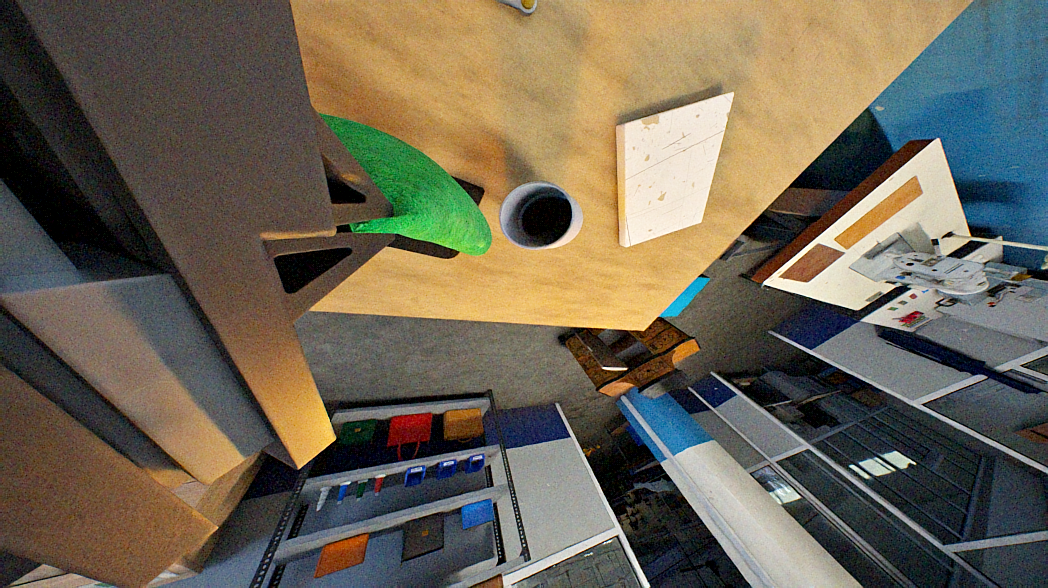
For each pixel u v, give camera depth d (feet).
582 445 15.033
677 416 9.462
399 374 5.531
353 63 0.691
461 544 4.954
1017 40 1.480
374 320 4.335
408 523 4.329
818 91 1.142
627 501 23.844
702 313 7.709
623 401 10.700
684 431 8.814
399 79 0.737
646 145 1.022
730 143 1.195
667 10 0.802
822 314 9.248
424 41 0.700
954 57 1.681
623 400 10.709
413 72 0.735
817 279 2.968
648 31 0.825
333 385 5.162
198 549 3.592
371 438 5.403
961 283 2.500
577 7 0.740
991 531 9.342
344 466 5.545
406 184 0.278
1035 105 1.822
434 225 0.298
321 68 0.680
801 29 0.950
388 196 0.259
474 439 7.019
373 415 5.699
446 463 5.134
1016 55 1.556
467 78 0.777
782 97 1.112
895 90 2.072
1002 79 1.720
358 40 0.666
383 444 6.195
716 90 1.012
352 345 4.577
